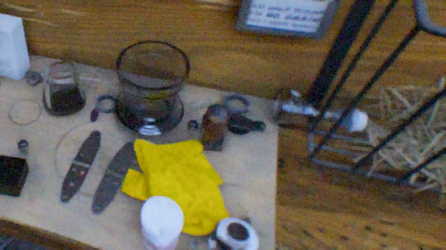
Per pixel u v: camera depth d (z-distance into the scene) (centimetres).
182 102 106.4
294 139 111.5
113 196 90.6
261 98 105.6
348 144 107.0
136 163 95.9
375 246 128.4
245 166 93.5
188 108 105.3
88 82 113.8
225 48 99.7
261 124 99.3
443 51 85.4
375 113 98.8
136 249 83.4
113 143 100.0
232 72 103.6
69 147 100.3
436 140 94.3
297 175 119.9
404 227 119.5
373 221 121.9
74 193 91.8
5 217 90.3
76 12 107.5
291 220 133.7
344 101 99.2
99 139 100.7
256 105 104.1
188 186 89.7
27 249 172.2
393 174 108.7
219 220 85.5
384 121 99.4
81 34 111.9
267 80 101.9
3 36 106.6
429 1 80.3
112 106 107.6
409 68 89.5
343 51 90.7
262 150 95.9
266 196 88.8
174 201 85.4
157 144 98.9
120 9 102.2
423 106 69.4
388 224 120.7
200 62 104.8
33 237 92.2
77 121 105.3
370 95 96.1
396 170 107.6
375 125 97.5
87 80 114.5
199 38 100.2
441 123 95.0
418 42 85.6
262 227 84.7
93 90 111.4
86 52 115.6
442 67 87.5
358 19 85.5
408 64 89.0
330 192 120.0
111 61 114.7
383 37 86.8
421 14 59.4
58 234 86.7
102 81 113.4
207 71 105.9
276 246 145.4
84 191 92.3
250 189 90.0
